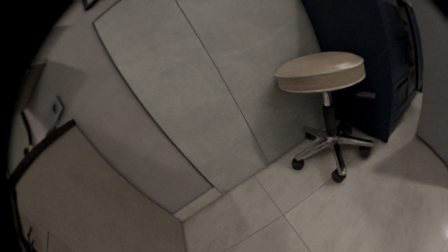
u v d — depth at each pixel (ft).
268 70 1.829
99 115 1.196
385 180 1.580
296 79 1.205
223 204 2.536
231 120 2.036
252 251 1.779
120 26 0.707
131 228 1.370
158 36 1.055
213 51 1.439
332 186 1.933
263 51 1.648
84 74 0.785
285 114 2.322
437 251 0.590
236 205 2.412
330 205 1.770
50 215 0.355
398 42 0.865
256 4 1.194
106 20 0.513
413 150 1.549
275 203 2.150
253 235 1.937
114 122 1.359
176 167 2.087
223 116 1.960
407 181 1.374
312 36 1.699
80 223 0.693
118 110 1.318
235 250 1.873
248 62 1.674
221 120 1.979
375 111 1.748
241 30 1.386
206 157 2.178
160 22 0.950
